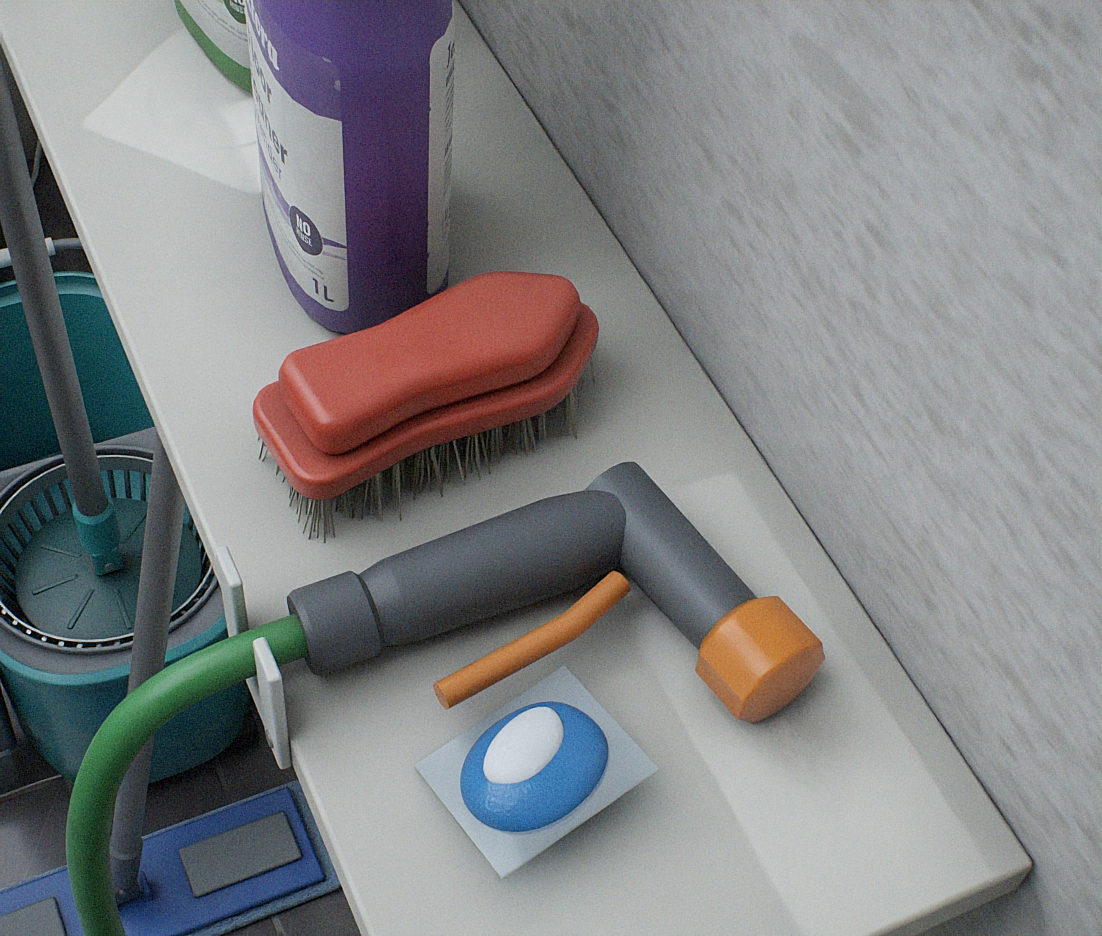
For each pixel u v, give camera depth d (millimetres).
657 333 594
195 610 1354
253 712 1591
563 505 508
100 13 683
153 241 605
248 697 1534
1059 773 453
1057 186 380
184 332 579
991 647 466
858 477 508
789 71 474
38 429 1691
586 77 608
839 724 501
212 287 593
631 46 565
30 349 1611
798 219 495
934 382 452
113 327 1601
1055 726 448
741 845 474
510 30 664
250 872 1464
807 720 501
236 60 645
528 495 546
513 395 530
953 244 425
